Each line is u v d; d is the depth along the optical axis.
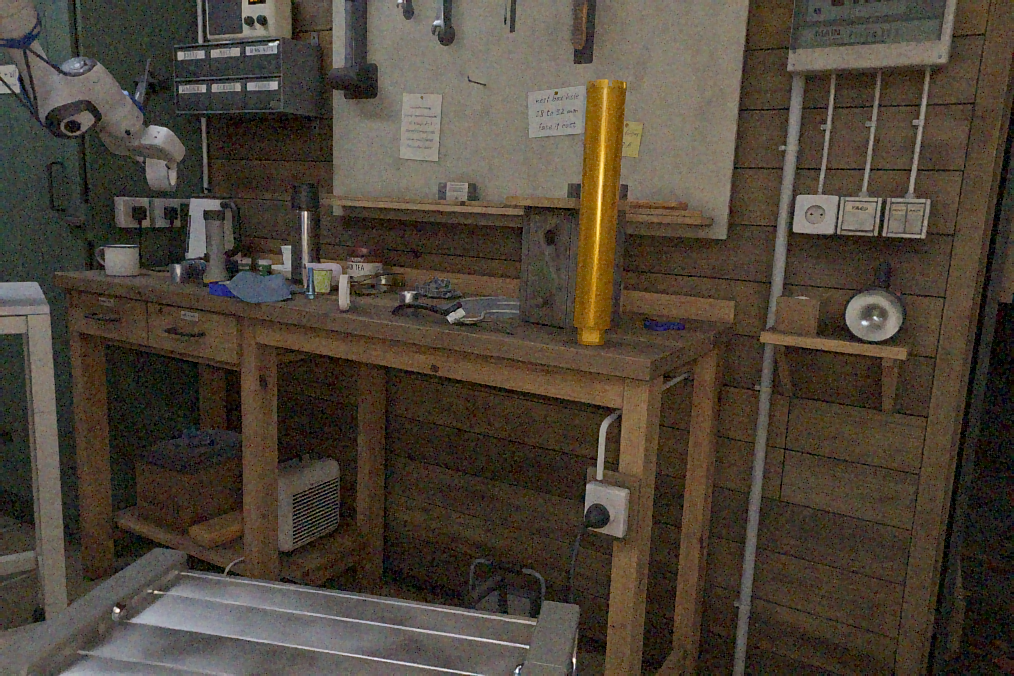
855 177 1.540
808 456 1.656
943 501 1.569
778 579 1.723
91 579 2.244
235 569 2.024
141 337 1.955
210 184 2.494
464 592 2.184
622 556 1.362
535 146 1.859
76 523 2.449
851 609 1.653
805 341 1.426
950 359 1.498
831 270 1.584
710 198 1.664
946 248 1.478
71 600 2.141
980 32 1.409
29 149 2.273
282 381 2.447
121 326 1.990
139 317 1.948
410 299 1.613
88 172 2.179
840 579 1.656
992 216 1.464
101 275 2.074
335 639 0.663
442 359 1.511
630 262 1.802
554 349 1.343
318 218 2.041
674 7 1.651
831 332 1.492
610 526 1.321
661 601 1.876
